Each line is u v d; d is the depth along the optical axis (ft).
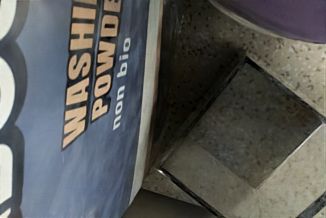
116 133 0.424
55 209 0.295
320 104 0.735
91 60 0.299
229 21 0.732
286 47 0.719
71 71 0.265
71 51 0.257
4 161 0.205
